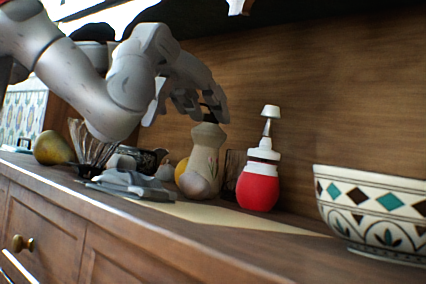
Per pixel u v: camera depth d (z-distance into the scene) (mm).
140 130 2020
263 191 1179
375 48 1159
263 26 1491
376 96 1139
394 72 1108
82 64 897
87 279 893
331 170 711
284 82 1392
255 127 1462
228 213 1013
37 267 1127
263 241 704
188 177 1182
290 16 1348
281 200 1334
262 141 1209
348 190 692
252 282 510
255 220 966
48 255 1080
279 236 788
